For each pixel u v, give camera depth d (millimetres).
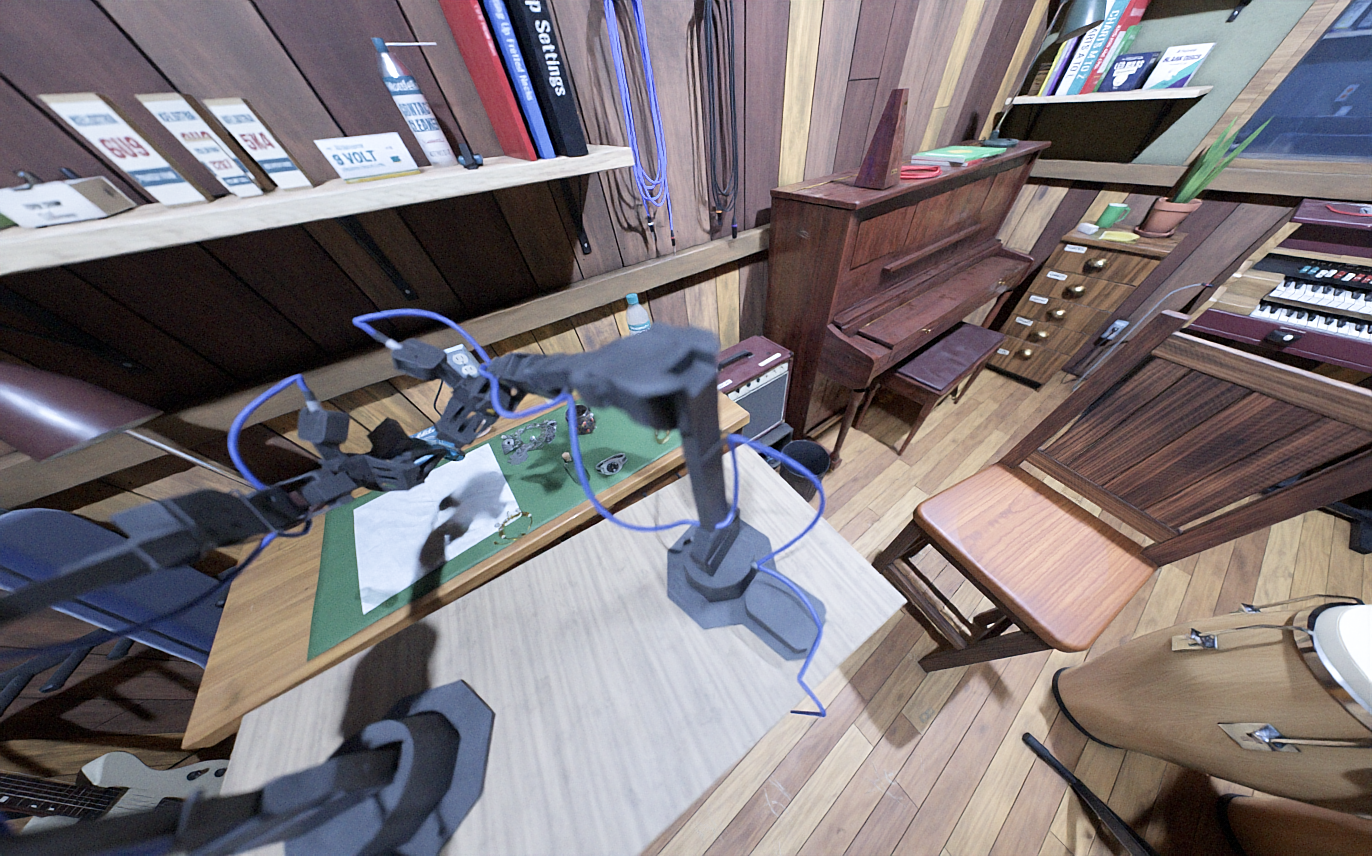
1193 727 720
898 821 932
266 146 491
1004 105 1781
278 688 524
